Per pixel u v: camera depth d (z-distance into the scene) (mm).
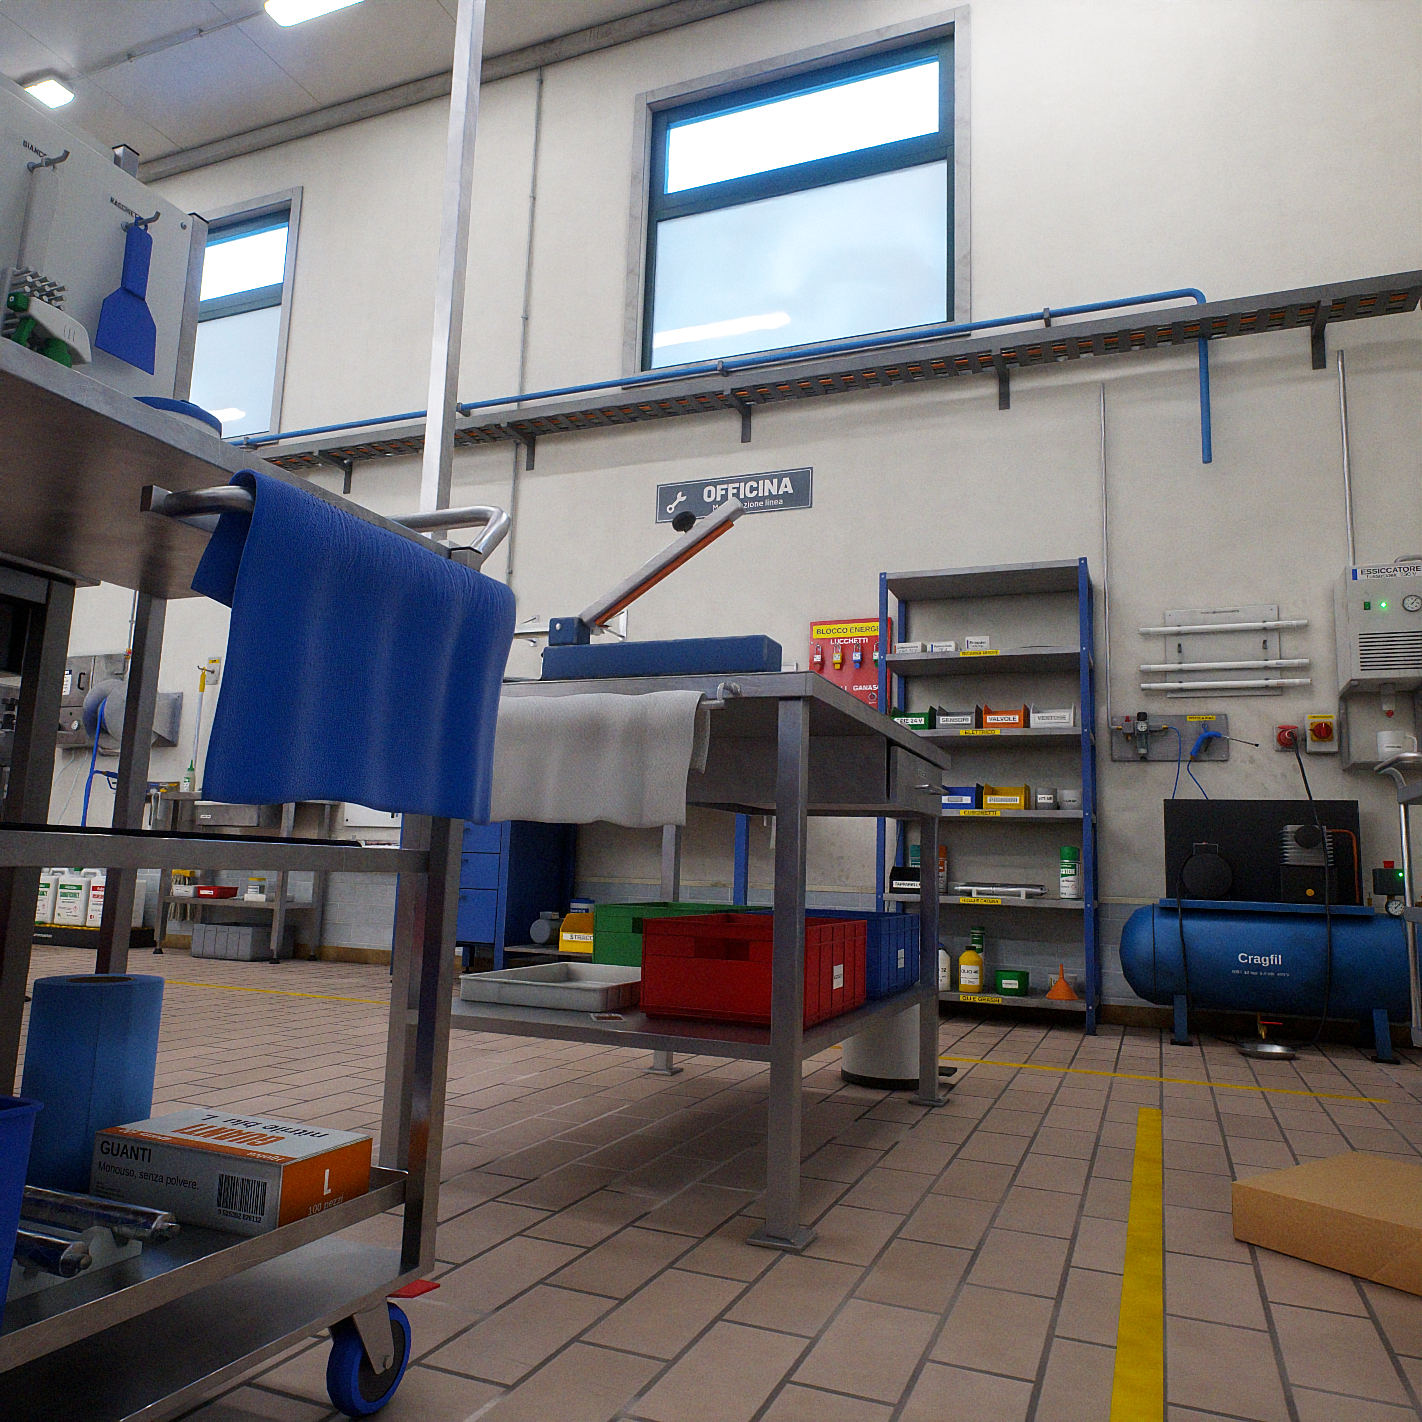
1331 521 4125
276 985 4478
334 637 855
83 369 1272
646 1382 1142
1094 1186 1934
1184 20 4631
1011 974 4013
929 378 4765
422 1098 1093
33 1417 759
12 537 1117
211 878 6016
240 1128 1083
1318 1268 1554
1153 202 4566
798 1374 1172
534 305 5750
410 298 6096
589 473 5457
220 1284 1003
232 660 762
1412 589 3726
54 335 1160
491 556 5614
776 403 5110
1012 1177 1974
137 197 1347
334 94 6374
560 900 5066
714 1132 2234
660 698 1673
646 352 5505
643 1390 1124
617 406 5193
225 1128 1081
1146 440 4433
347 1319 1060
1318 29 4413
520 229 5864
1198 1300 1419
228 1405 1065
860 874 4621
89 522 1056
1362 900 3779
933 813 2563
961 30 5012
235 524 821
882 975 2272
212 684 6240
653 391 5089
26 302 1130
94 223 1291
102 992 1112
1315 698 4057
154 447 853
